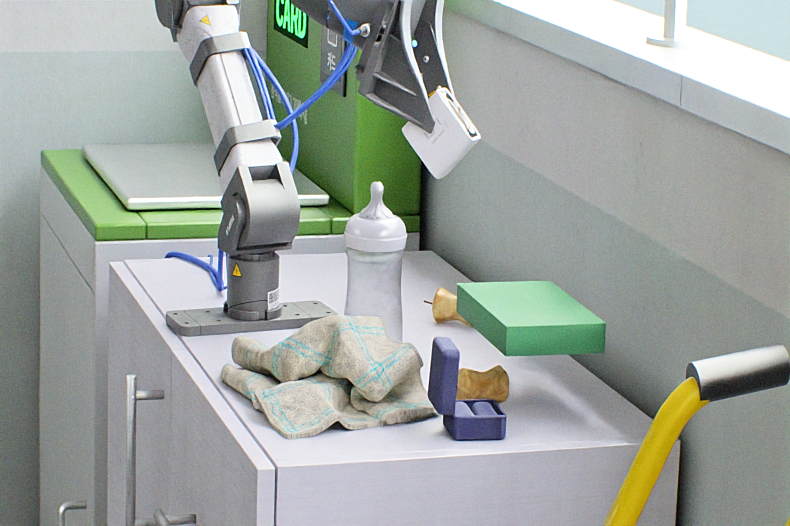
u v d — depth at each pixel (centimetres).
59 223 311.8
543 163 255.6
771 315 200.7
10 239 334.9
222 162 250.2
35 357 339.5
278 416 215.9
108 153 318.6
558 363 242.6
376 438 214.2
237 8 259.9
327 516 207.2
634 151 230.2
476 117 277.5
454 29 284.9
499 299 226.9
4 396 339.0
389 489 208.7
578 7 264.6
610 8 265.4
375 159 292.8
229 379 226.9
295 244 291.4
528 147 260.1
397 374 218.3
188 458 234.1
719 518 212.1
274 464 205.9
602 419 223.4
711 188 212.5
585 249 243.8
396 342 221.9
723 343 210.6
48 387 325.9
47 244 323.6
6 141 332.1
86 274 289.9
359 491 207.8
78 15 332.1
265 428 215.5
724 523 211.0
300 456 207.8
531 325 217.7
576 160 245.8
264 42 342.1
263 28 341.6
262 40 341.9
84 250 291.0
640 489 184.5
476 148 277.8
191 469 232.7
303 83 315.9
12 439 340.6
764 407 202.4
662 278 224.0
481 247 276.8
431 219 295.7
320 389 217.8
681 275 219.6
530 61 258.8
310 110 312.6
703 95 211.5
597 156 239.9
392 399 221.8
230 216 246.9
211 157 319.1
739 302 207.1
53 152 327.0
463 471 210.8
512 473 212.5
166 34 337.0
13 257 335.6
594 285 241.5
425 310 262.0
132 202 289.6
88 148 321.6
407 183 294.8
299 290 268.3
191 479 232.8
